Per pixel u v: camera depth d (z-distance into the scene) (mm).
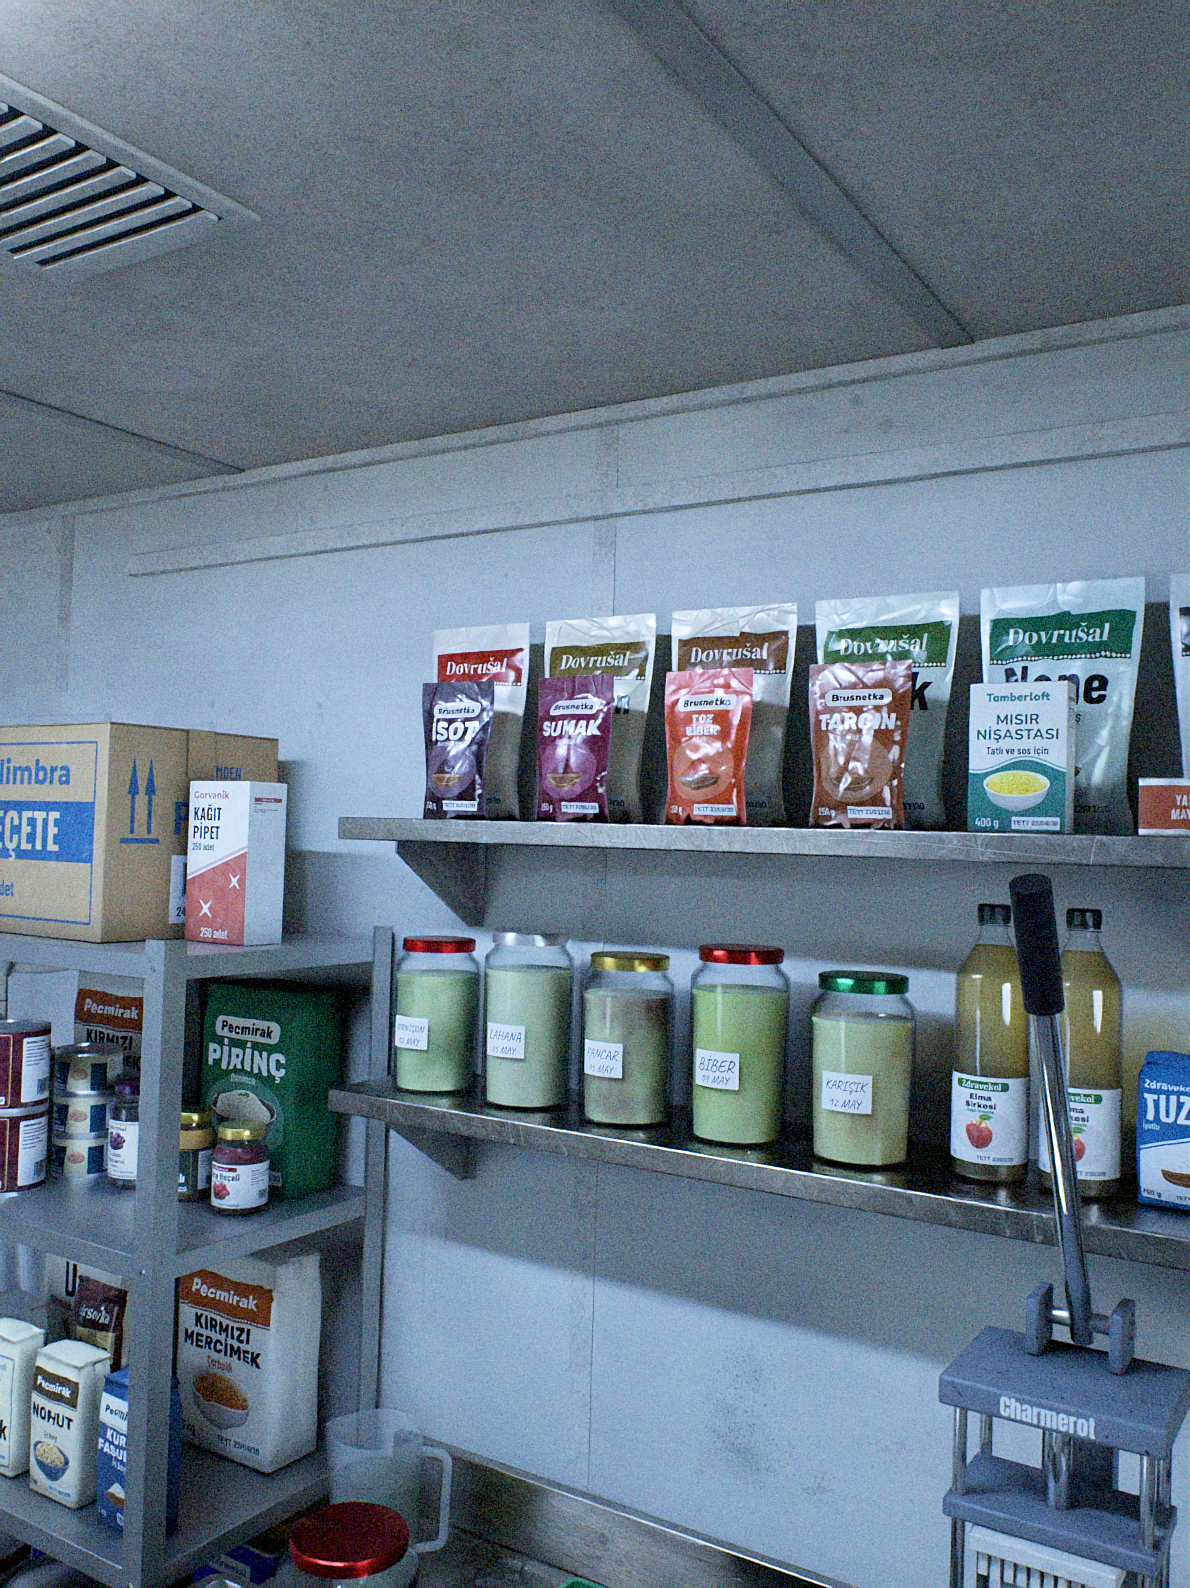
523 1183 1832
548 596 1852
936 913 1534
